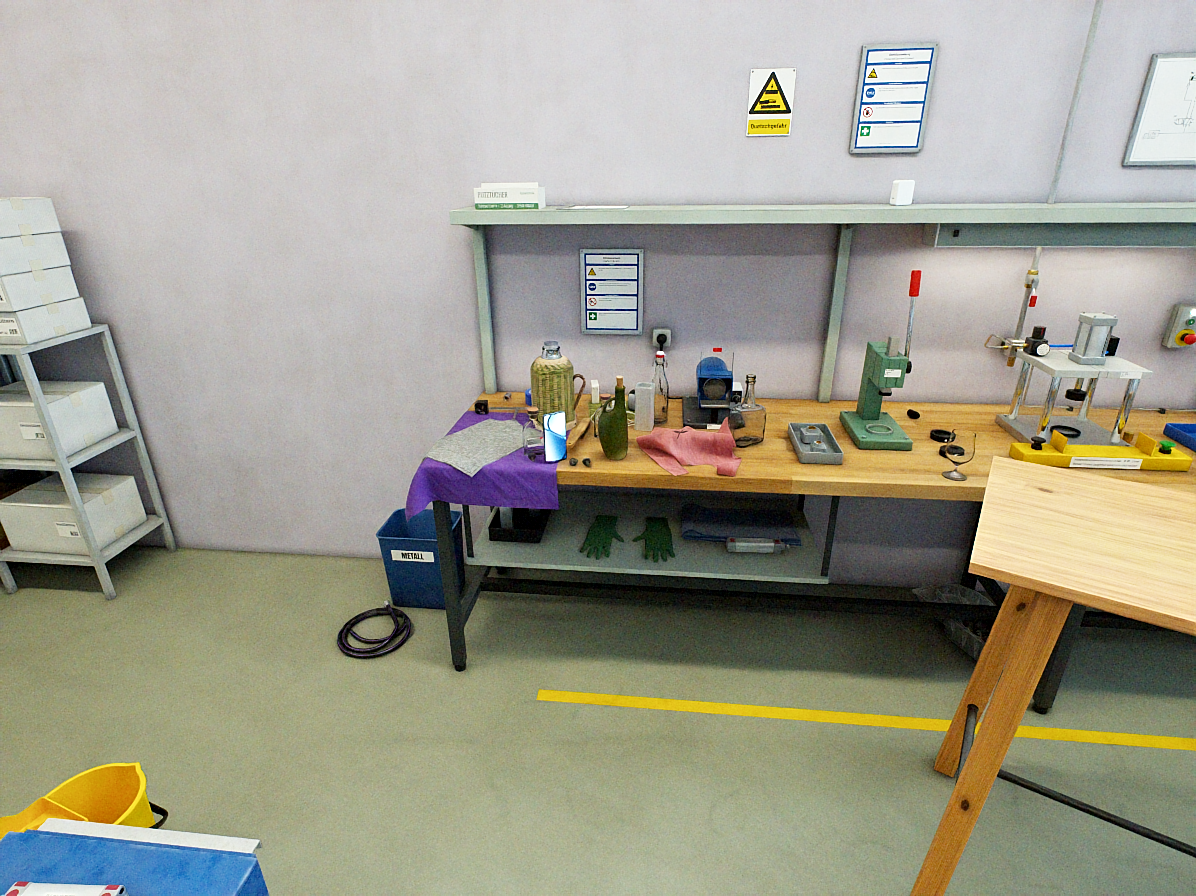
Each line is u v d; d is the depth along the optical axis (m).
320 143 2.439
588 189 2.396
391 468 2.956
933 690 2.330
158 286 2.737
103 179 2.584
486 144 2.375
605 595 2.582
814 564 2.336
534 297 2.576
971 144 2.203
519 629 2.664
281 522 3.144
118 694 2.358
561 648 2.556
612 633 2.634
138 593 2.922
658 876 1.731
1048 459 1.992
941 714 2.228
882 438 2.137
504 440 2.235
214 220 2.599
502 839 1.832
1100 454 1.977
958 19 2.073
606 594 2.579
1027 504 1.439
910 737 2.141
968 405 2.518
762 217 2.121
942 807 1.907
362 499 3.040
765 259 2.422
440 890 1.704
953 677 2.387
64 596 2.908
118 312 2.804
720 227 2.396
